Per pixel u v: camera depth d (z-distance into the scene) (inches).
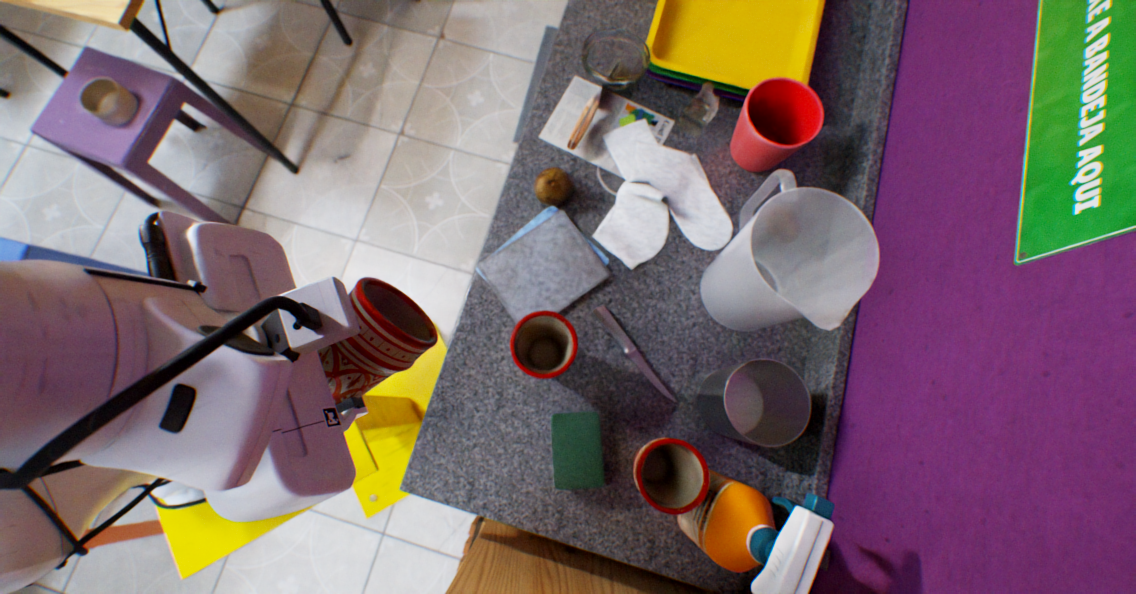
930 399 17.00
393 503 58.25
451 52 72.54
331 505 58.72
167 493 26.26
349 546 57.71
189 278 10.81
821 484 21.19
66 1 39.37
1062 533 11.68
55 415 6.74
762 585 14.76
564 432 23.12
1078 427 12.01
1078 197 13.67
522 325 21.05
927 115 22.03
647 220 26.61
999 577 12.86
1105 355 11.88
